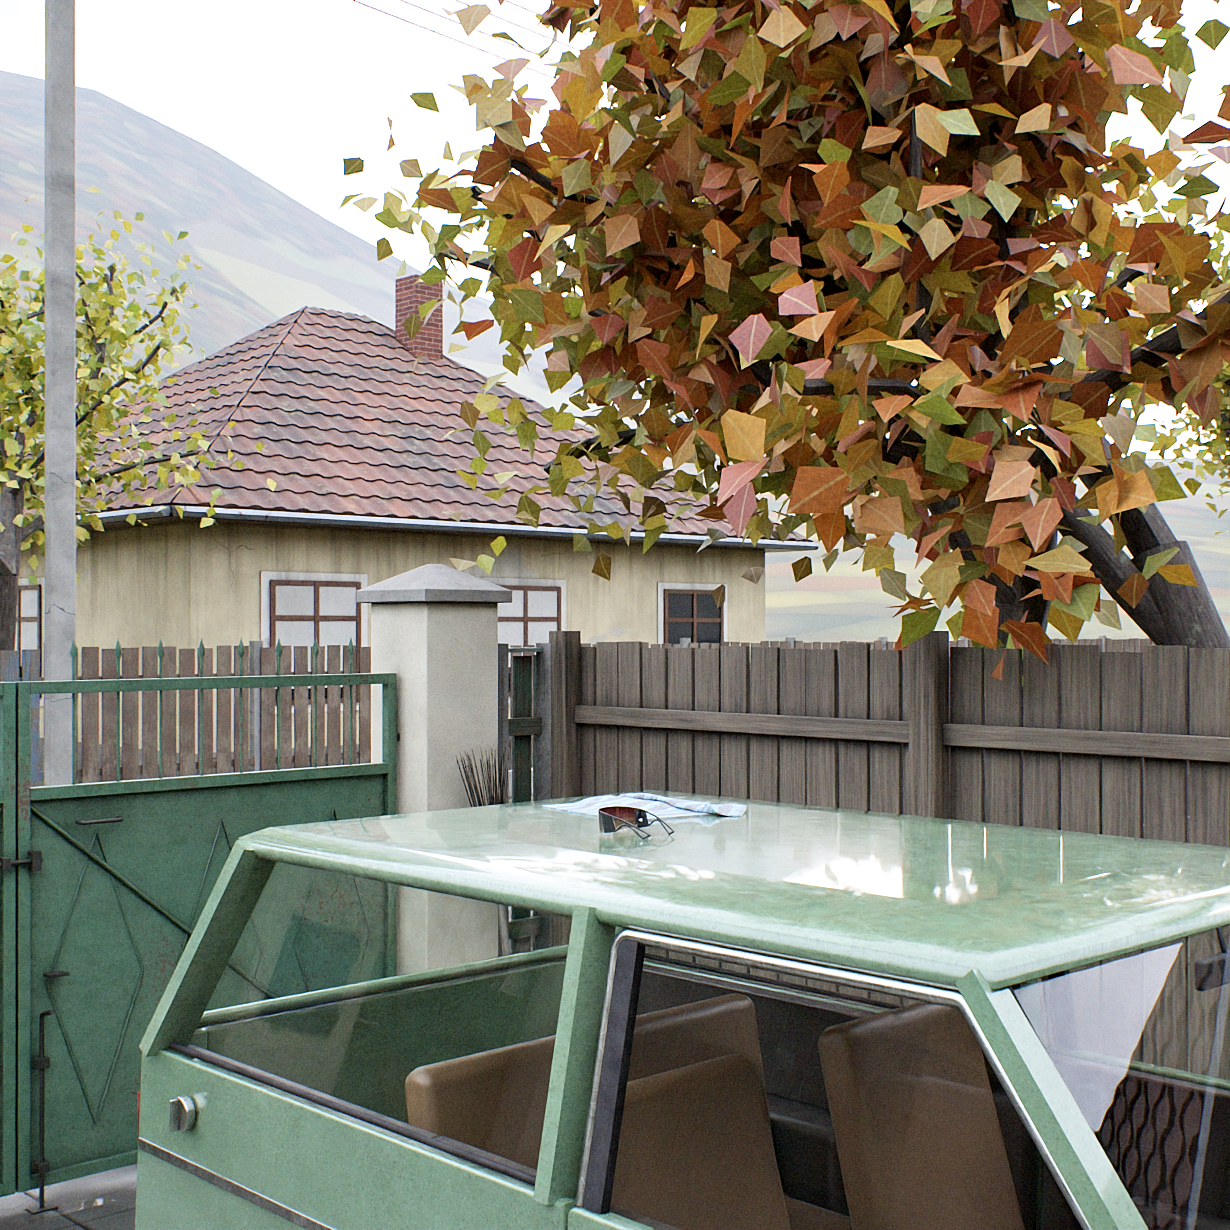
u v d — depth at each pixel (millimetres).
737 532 5014
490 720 6238
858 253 5585
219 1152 3430
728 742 6003
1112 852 3060
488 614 6233
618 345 6460
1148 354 5218
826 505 4307
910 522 7616
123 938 5375
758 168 5652
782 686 5815
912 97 5349
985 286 5174
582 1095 2705
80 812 5271
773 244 5289
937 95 5358
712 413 6446
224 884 3510
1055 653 5017
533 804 3941
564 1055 2689
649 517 7913
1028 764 5085
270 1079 3315
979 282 5542
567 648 6528
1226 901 2671
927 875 2776
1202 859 2981
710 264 5675
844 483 4255
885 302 4766
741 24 5176
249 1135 3344
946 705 5280
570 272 7506
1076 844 3174
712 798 4082
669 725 6166
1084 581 4758
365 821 3593
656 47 6473
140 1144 3670
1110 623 5882
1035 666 5068
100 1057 5318
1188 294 5091
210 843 5602
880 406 4551
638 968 2655
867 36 4851
